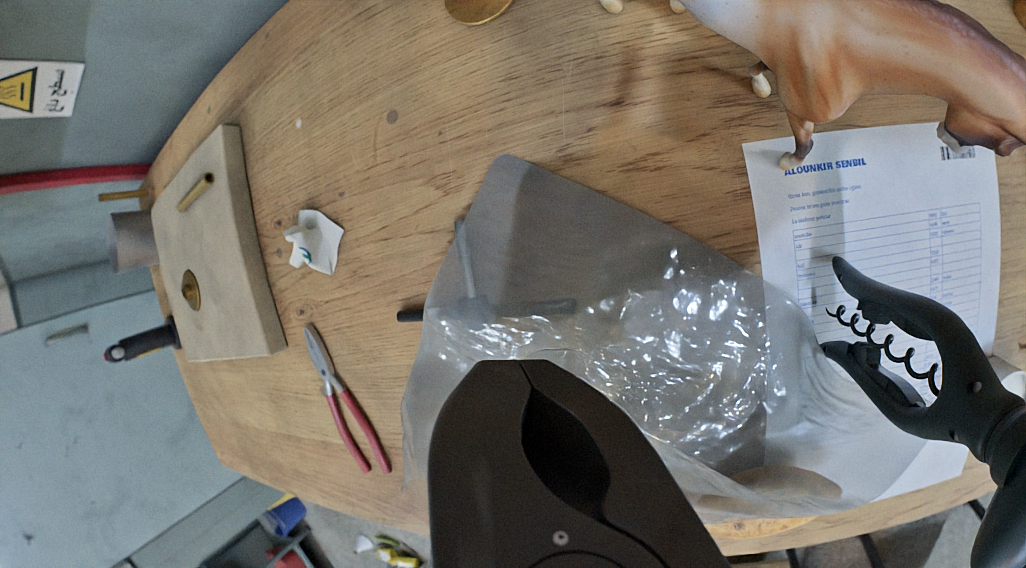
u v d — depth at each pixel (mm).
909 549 882
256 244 334
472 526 66
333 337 329
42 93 150
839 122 161
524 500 74
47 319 571
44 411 504
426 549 1757
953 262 148
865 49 65
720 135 189
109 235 400
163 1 179
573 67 206
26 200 264
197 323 393
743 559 1156
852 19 62
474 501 72
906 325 106
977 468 155
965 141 62
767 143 181
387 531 1837
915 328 100
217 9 234
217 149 296
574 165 222
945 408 71
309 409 377
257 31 282
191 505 939
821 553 1035
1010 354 134
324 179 289
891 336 119
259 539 2237
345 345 326
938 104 129
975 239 137
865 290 136
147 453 838
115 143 331
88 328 713
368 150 267
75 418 608
